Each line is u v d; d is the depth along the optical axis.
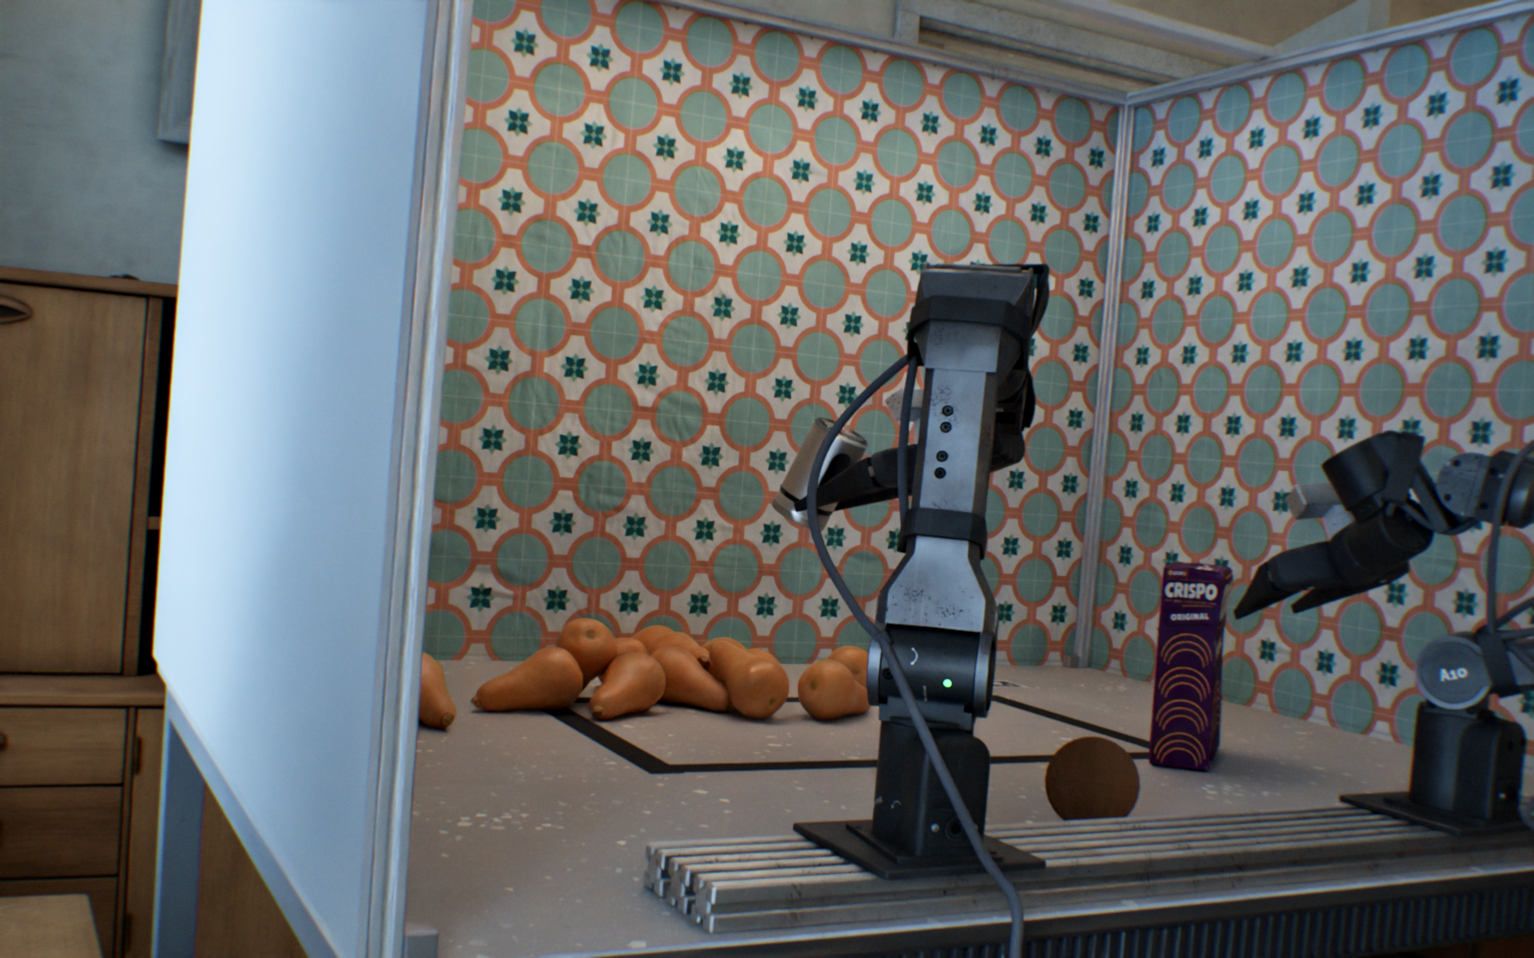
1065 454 2.406
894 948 0.947
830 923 0.976
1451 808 1.288
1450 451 1.851
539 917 0.943
